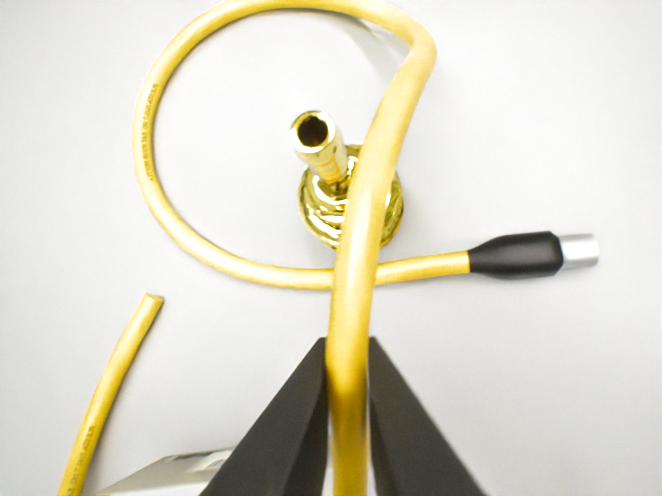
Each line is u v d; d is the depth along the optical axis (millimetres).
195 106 192
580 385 154
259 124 186
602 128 165
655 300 154
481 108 173
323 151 101
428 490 58
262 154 184
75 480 166
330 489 123
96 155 197
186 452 172
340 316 80
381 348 88
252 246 179
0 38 214
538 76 171
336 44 186
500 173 168
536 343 158
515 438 155
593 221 161
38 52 209
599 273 158
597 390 153
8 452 183
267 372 171
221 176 186
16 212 199
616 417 151
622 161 162
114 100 199
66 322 187
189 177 188
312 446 74
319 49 187
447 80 177
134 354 178
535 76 171
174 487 130
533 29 174
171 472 146
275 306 174
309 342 170
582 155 164
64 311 188
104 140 197
